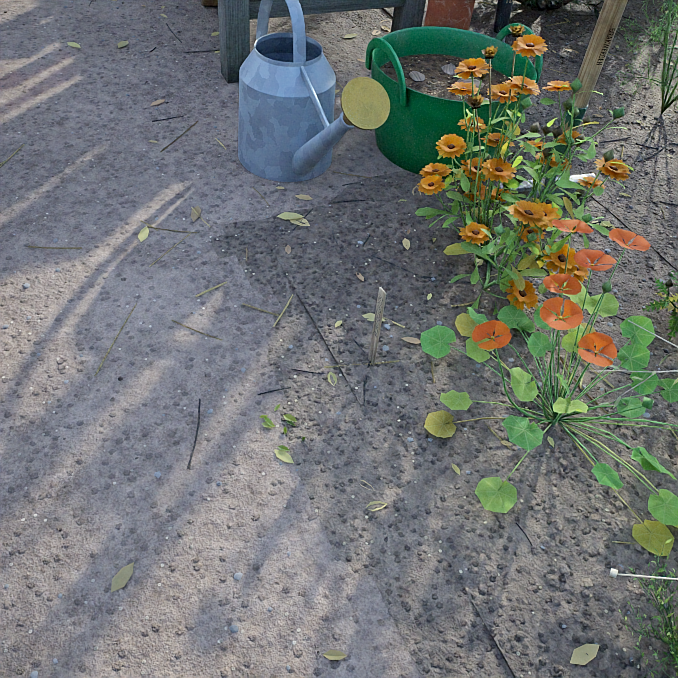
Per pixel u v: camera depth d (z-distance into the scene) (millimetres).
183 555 783
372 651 729
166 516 814
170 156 1338
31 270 1083
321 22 1842
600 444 939
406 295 1116
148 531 799
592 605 782
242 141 1302
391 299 1107
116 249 1136
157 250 1143
